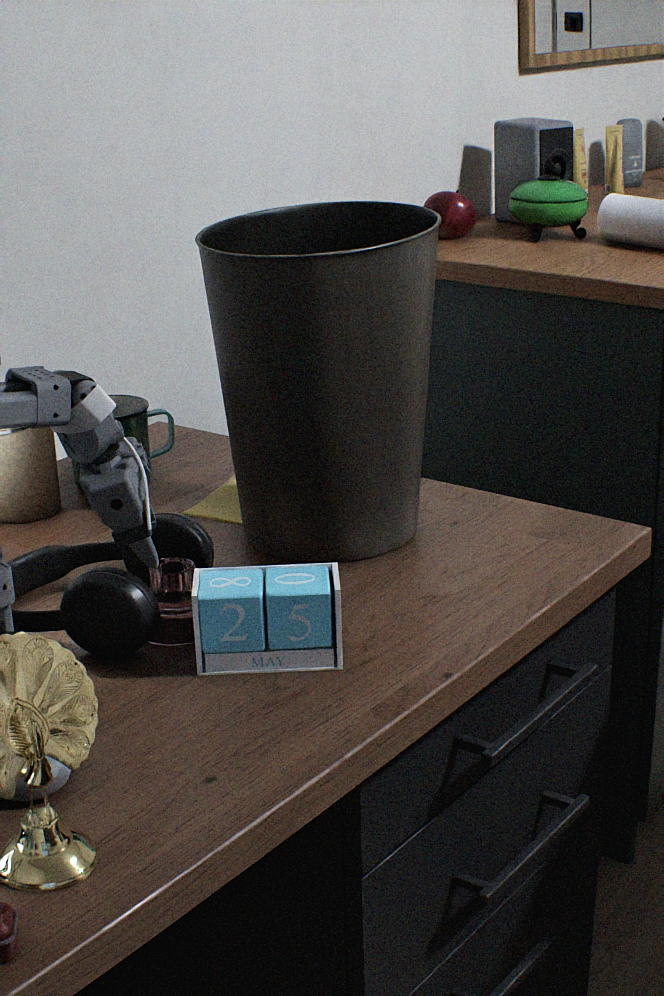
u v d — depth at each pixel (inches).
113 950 32.10
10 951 30.51
